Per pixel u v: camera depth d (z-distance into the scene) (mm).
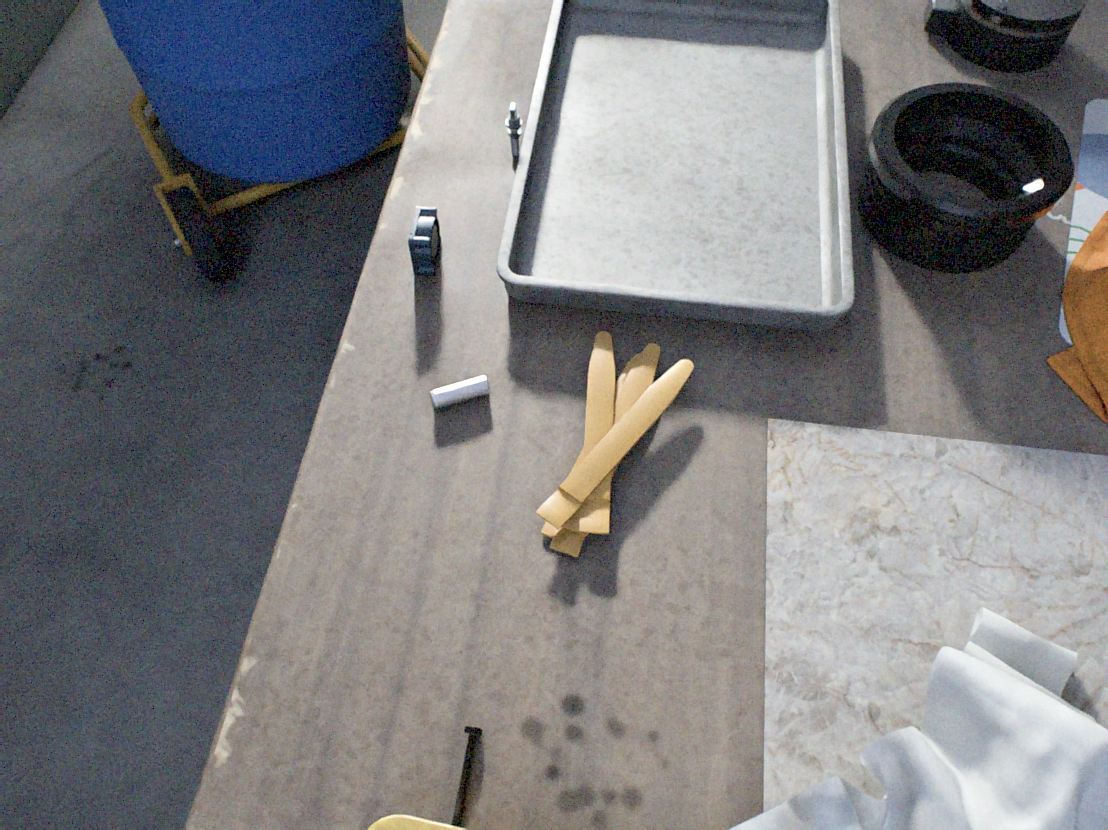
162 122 1703
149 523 1464
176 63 1494
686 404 507
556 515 456
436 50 674
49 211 1832
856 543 460
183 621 1376
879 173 532
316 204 1834
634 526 468
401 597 449
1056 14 619
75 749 1280
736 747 410
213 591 1401
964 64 658
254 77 1506
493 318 541
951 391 509
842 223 544
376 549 463
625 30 677
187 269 1747
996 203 507
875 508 470
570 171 599
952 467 483
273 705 422
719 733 413
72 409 1581
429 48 2091
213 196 1849
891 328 533
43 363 1633
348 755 410
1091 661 427
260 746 413
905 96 555
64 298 1713
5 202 1847
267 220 1812
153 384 1606
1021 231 531
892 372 517
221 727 418
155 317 1686
